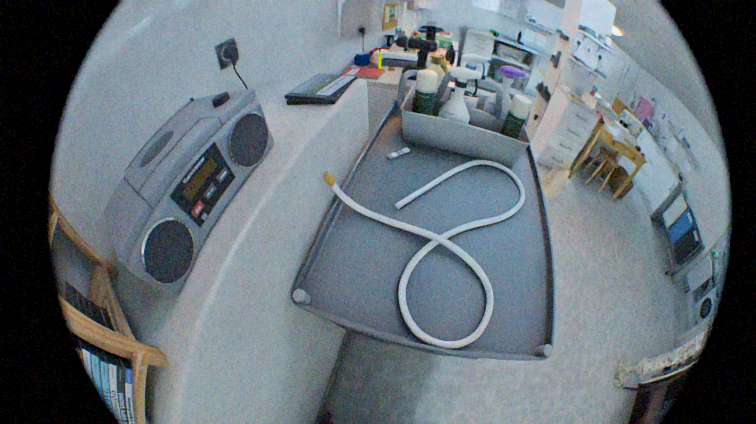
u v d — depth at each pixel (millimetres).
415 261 404
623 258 1260
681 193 839
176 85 253
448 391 871
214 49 306
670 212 1105
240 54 397
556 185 1551
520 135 557
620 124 1246
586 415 535
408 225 443
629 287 1076
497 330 335
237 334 237
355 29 935
